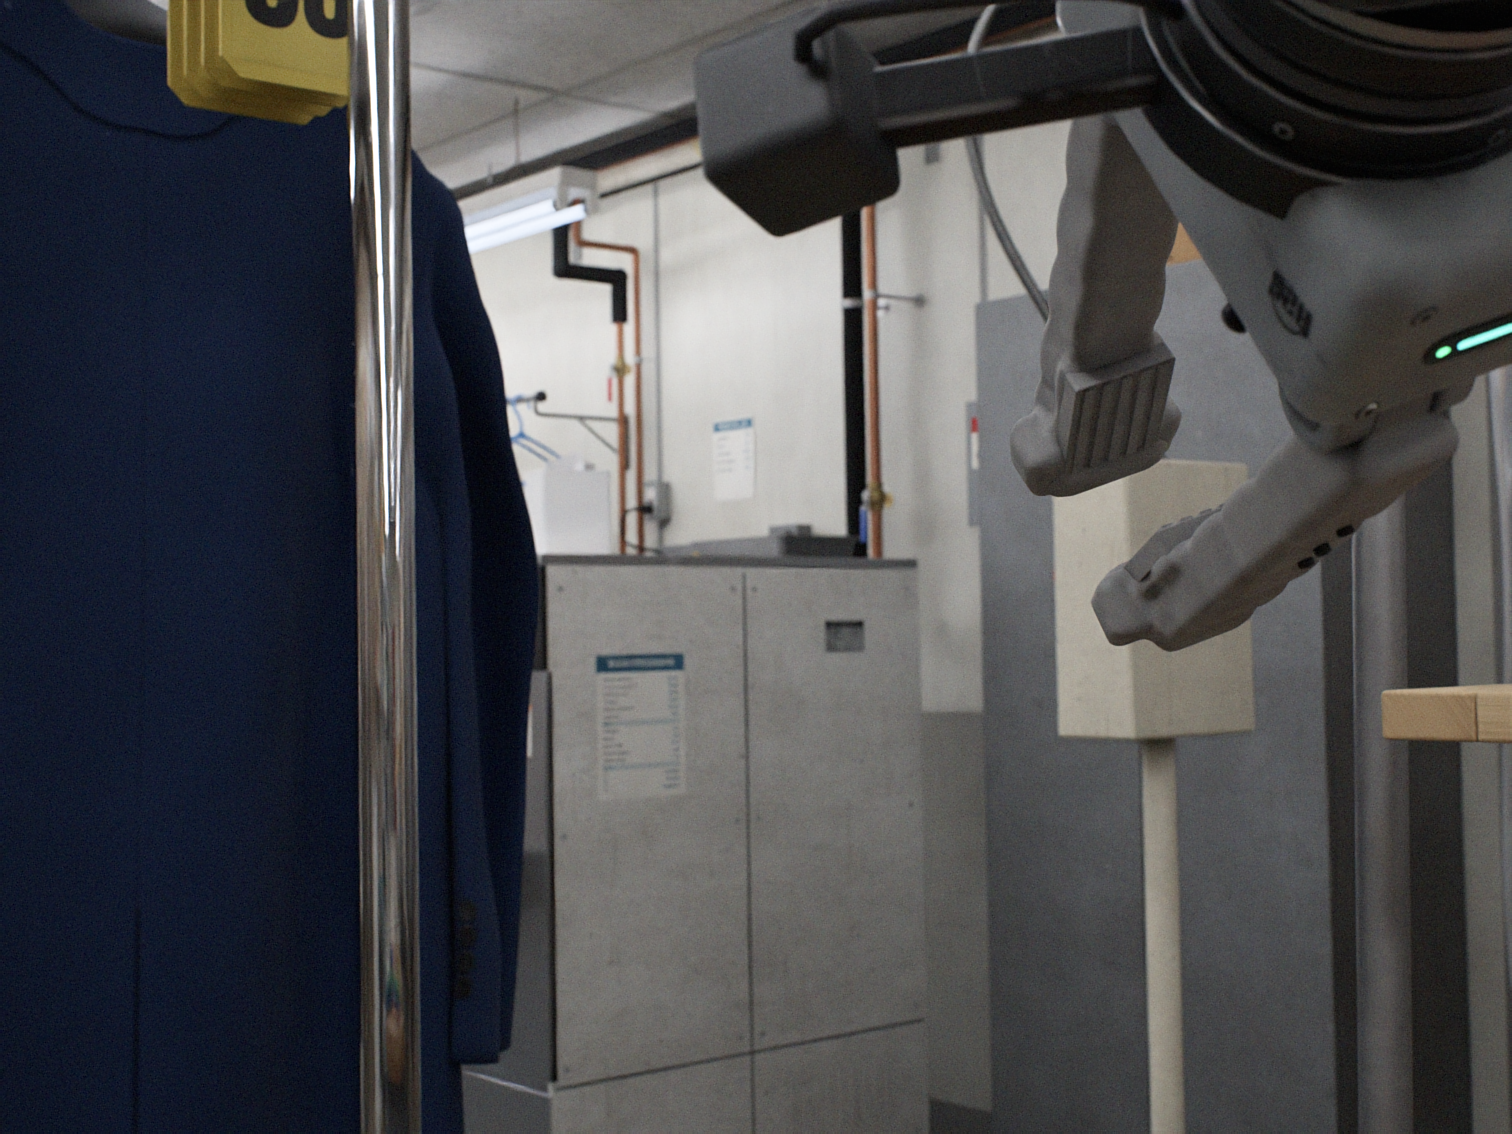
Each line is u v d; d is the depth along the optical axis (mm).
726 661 3575
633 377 5432
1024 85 302
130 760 1188
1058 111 305
